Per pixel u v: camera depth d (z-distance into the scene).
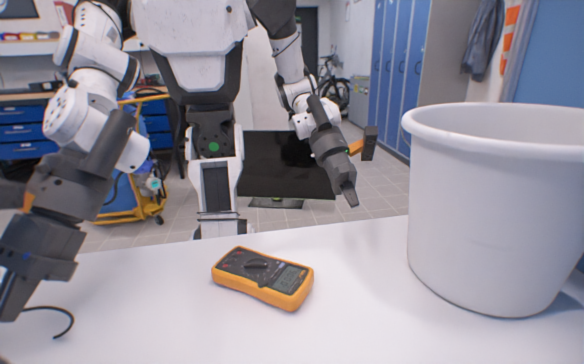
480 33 2.295
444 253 0.423
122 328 0.437
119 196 2.017
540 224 0.338
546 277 0.378
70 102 0.379
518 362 0.367
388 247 0.594
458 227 0.390
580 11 0.471
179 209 2.316
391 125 3.218
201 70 0.754
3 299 0.344
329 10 6.705
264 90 3.360
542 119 0.485
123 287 0.517
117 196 2.012
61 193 0.363
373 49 3.487
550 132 0.479
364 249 0.591
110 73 0.571
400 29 2.838
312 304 0.466
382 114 3.415
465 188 0.363
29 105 2.451
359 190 2.510
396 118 3.090
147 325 0.441
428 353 0.383
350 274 0.526
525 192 0.325
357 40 5.236
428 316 0.436
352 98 4.724
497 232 0.360
